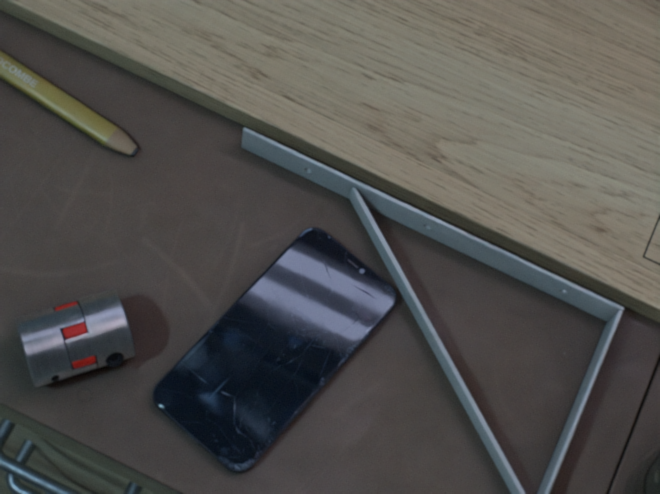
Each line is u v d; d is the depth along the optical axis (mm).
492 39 834
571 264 781
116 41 803
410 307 770
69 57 817
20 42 817
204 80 800
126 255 771
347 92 808
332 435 744
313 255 776
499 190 794
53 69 812
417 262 790
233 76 803
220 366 744
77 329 709
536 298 790
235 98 797
